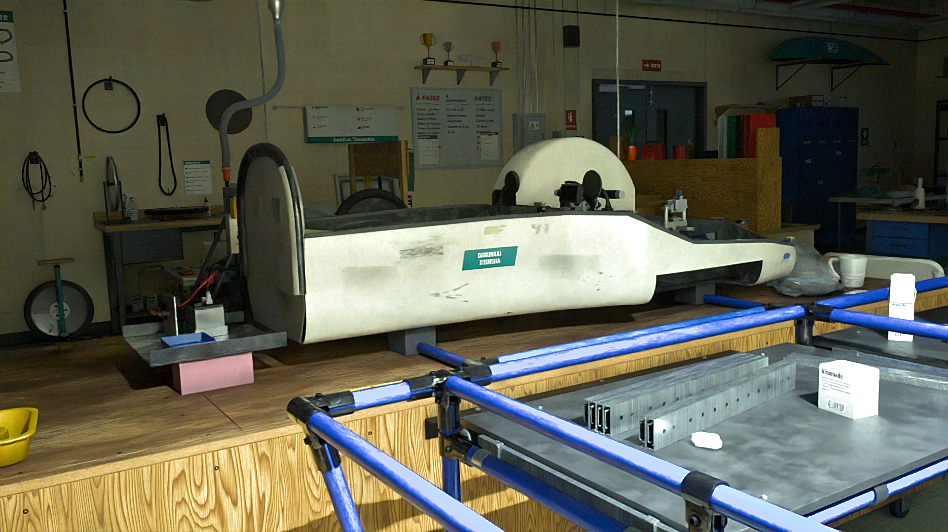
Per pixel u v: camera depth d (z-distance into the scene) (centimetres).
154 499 141.7
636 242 217.7
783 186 1048.9
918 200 619.5
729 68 1011.9
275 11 398.5
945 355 154.2
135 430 154.0
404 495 82.8
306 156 730.0
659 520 90.6
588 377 192.9
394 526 168.2
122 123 646.2
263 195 200.8
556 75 870.2
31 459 140.3
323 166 739.5
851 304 175.0
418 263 196.2
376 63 757.8
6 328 616.4
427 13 781.2
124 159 649.5
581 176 278.8
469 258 202.3
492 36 822.7
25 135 611.1
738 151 562.8
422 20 779.0
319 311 185.0
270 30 702.1
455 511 75.3
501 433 119.0
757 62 1038.4
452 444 120.8
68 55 616.6
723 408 121.1
